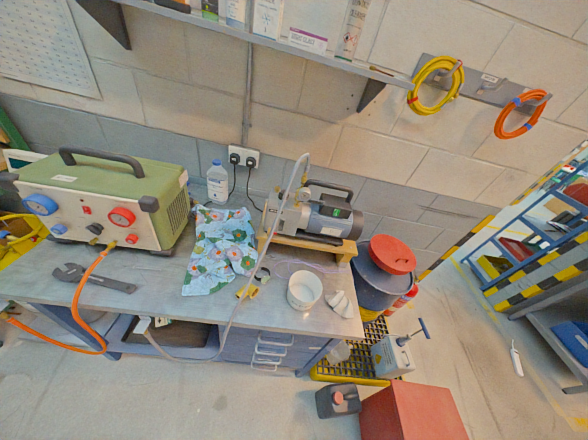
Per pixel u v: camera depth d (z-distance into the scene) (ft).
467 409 4.413
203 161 3.415
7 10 2.246
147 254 2.425
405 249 3.610
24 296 1.843
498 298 6.710
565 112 2.775
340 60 2.123
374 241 3.588
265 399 3.778
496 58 2.417
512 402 4.732
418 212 4.014
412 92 2.540
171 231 2.378
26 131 3.163
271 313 2.240
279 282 2.553
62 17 2.272
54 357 3.551
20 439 2.858
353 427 3.767
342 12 2.200
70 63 2.551
